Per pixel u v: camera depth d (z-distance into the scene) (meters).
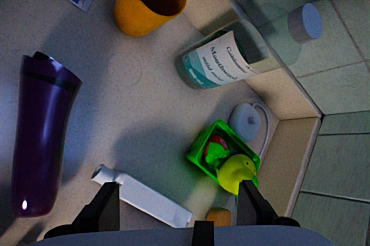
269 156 0.493
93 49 0.324
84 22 0.321
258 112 0.504
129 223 0.333
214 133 0.389
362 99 0.408
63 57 0.303
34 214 0.244
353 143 0.401
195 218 0.394
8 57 0.271
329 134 0.447
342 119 0.445
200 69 0.352
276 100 0.492
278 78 0.438
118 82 0.340
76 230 0.101
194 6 0.390
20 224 0.265
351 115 0.438
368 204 0.331
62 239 0.073
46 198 0.246
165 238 0.075
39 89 0.241
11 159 0.265
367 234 0.313
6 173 0.261
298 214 0.389
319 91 0.436
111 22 0.341
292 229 0.083
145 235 0.076
